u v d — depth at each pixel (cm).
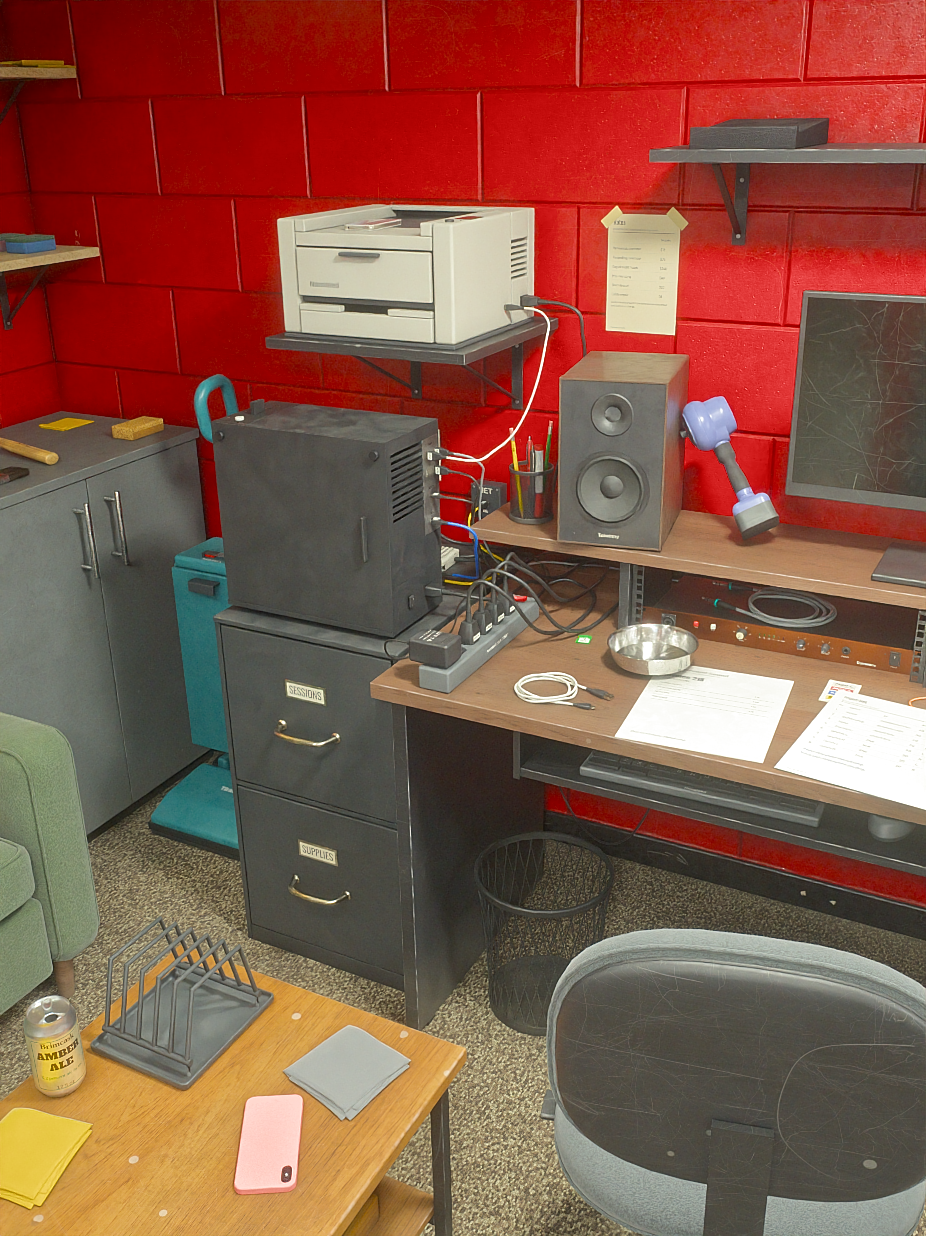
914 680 195.2
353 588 213.6
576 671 200.6
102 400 306.0
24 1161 148.7
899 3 194.5
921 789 164.4
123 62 267.4
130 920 261.9
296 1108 155.4
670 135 218.4
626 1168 141.1
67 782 219.5
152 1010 173.8
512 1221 189.9
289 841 238.9
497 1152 202.4
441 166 241.0
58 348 306.8
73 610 265.2
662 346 232.9
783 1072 116.5
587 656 205.9
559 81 224.2
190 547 296.6
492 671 201.2
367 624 215.0
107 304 294.1
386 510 204.3
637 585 213.7
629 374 201.1
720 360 228.6
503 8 224.3
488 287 218.5
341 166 251.4
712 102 213.0
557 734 184.3
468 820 230.9
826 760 172.1
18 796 214.6
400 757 204.9
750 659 203.6
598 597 230.1
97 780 281.1
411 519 211.8
